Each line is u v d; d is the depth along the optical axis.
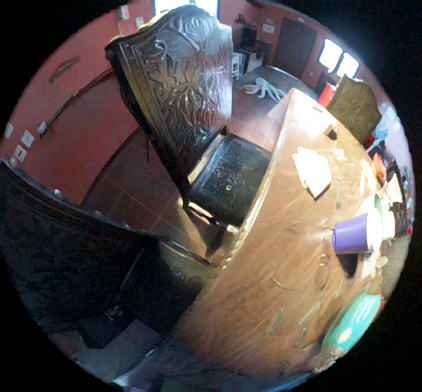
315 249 0.237
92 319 0.232
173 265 0.504
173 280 0.482
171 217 1.039
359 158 0.340
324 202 0.272
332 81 1.271
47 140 0.407
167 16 0.062
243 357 0.150
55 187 0.643
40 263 0.083
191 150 0.458
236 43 1.380
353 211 0.262
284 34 0.976
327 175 0.267
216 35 0.178
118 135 1.094
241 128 1.320
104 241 0.256
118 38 0.060
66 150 0.629
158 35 0.100
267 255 0.240
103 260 0.266
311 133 0.349
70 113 0.489
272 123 1.375
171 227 1.015
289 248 0.242
